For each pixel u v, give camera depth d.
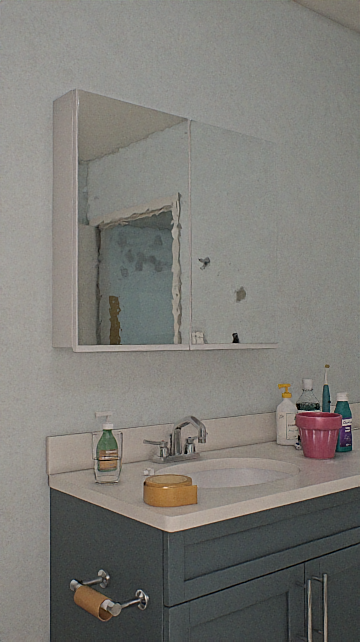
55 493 1.692
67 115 1.691
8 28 1.684
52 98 1.759
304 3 2.426
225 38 2.180
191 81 2.078
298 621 1.550
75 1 1.814
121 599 1.439
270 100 2.312
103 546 1.502
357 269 2.607
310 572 1.582
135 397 1.903
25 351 1.687
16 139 1.689
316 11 2.486
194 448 1.935
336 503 1.654
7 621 1.633
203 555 1.378
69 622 1.623
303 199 2.409
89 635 1.545
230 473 1.924
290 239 2.356
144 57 1.962
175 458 1.877
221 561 1.410
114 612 1.314
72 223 1.665
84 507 1.573
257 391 2.225
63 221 1.698
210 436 2.057
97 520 1.524
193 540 1.352
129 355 1.894
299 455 1.960
